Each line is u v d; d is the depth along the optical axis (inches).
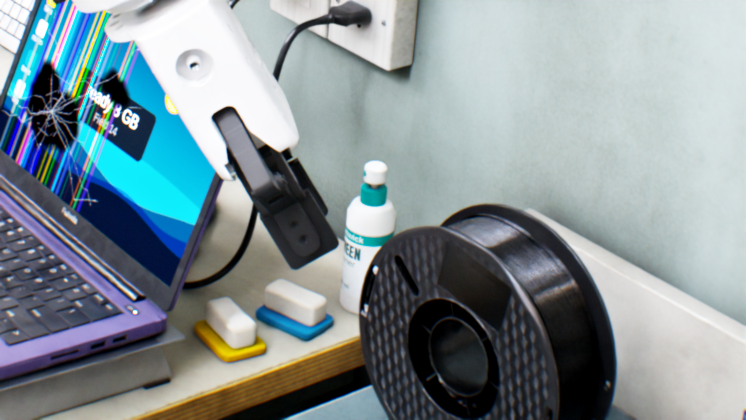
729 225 52.18
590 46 55.50
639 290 53.81
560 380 48.24
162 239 56.78
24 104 63.84
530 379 47.91
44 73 63.32
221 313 58.65
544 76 57.34
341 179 66.68
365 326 52.90
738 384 51.18
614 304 54.75
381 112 64.16
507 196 59.68
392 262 51.42
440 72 61.28
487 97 59.63
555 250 49.73
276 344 59.26
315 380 59.27
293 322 60.00
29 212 61.70
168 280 56.17
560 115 57.06
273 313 60.47
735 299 52.43
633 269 54.57
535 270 49.13
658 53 53.31
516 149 58.95
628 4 53.94
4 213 61.53
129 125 59.18
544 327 47.27
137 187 58.22
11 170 63.50
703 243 53.11
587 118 56.13
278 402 60.81
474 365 51.88
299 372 58.63
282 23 67.88
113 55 60.59
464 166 61.13
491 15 58.80
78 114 61.36
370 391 55.51
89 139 60.62
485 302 48.75
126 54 60.08
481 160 60.40
